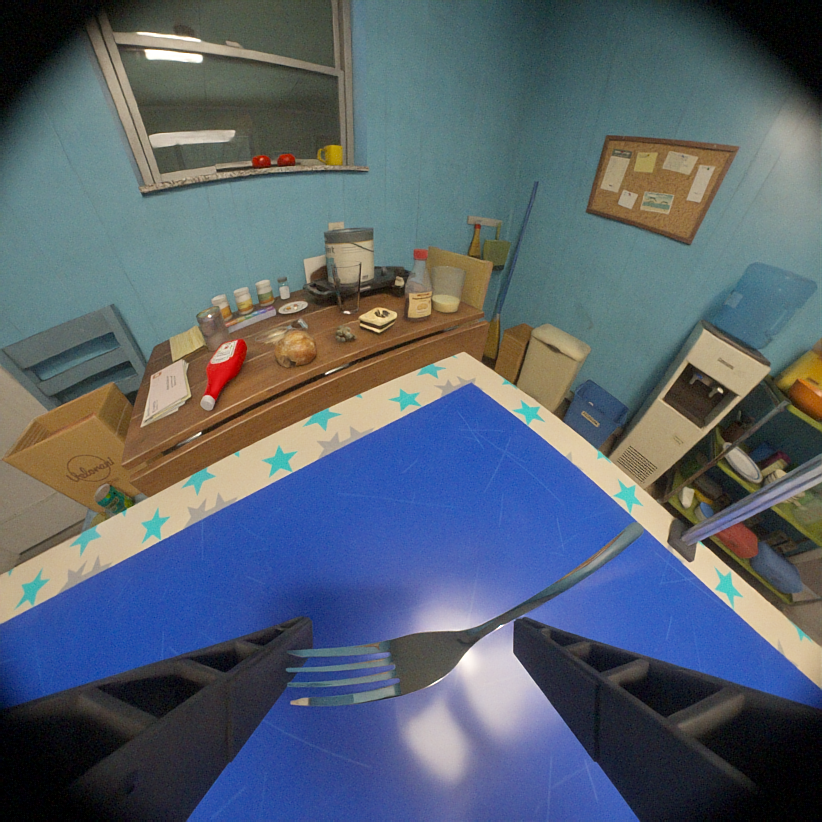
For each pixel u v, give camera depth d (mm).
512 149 985
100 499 401
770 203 388
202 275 632
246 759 114
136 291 503
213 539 279
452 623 240
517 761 128
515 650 62
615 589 250
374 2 320
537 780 113
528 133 921
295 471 377
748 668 138
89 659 130
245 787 98
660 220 721
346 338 587
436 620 242
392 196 877
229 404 431
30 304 305
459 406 499
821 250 327
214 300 653
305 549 293
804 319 436
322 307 760
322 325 663
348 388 580
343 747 137
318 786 109
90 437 369
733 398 613
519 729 149
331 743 138
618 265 1002
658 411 915
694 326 814
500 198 1200
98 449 395
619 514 333
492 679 190
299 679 180
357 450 414
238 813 83
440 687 186
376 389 525
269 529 305
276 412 484
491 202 1187
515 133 916
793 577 468
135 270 470
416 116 657
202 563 251
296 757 124
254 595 239
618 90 530
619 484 376
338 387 559
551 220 1159
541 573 279
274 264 788
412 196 926
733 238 532
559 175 961
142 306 540
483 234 1327
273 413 480
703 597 215
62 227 286
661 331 968
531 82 723
